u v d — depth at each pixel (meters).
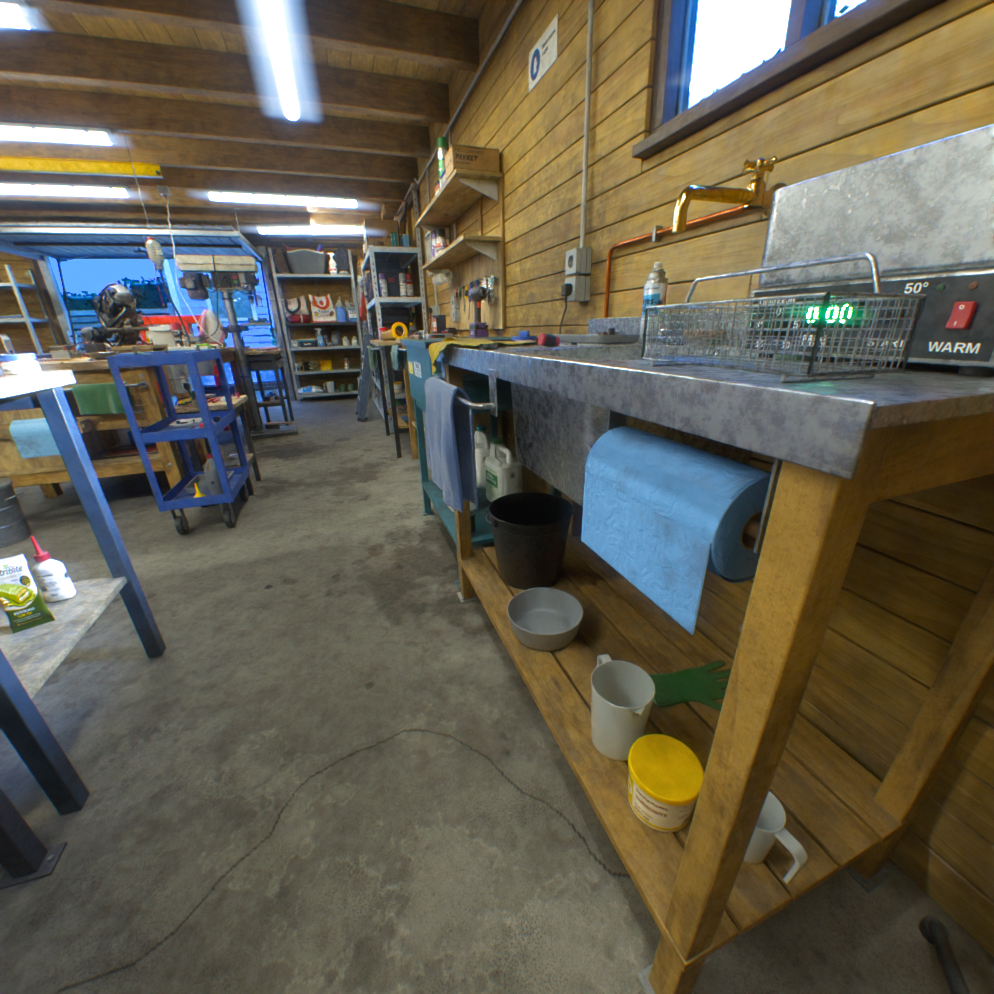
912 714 0.704
